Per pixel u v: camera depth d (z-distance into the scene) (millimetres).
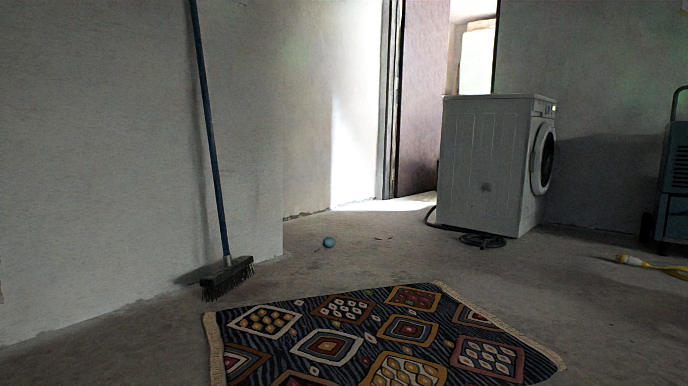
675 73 2277
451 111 2438
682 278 1703
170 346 1089
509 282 1627
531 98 2144
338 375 972
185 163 1448
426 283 1586
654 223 2115
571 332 1221
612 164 2502
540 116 2321
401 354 1072
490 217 2360
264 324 1220
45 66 1075
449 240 2251
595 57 2494
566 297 1488
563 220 2700
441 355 1072
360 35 3109
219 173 1574
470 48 5777
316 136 2803
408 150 3682
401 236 2313
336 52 2886
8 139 1028
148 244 1366
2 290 1051
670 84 2295
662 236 2014
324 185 2938
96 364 999
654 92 2342
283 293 1462
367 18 3162
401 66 3456
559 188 2694
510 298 1466
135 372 970
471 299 1449
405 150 3641
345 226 2526
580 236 2414
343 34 2931
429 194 3954
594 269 1813
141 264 1353
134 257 1331
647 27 2328
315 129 2786
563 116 2633
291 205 2667
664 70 2304
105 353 1048
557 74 2627
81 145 1166
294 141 2624
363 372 988
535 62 2697
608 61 2457
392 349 1095
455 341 1146
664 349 1135
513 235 2287
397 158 3578
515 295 1495
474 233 2338
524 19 2708
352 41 3031
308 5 2595
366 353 1073
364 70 3206
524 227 2352
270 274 1652
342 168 3102
